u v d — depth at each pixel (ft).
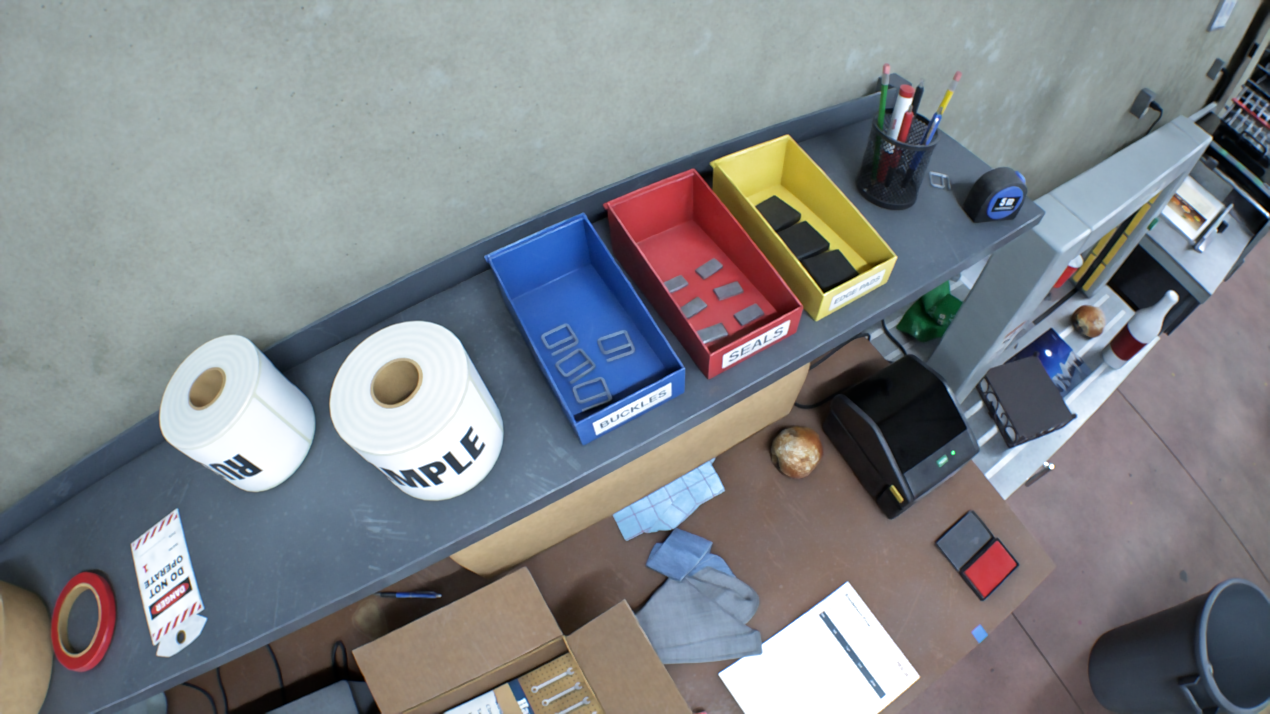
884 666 2.693
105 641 1.223
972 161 2.239
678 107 2.106
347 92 1.409
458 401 1.297
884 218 2.038
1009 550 2.982
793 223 2.003
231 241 1.522
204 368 1.404
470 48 1.513
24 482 1.525
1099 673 4.553
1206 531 5.384
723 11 1.838
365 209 1.739
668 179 1.835
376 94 1.465
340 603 1.386
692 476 3.388
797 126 2.239
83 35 0.846
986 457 3.666
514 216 2.120
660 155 2.261
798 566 3.068
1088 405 3.815
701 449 2.857
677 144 2.259
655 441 1.617
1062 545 5.623
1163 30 3.804
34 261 1.112
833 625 2.848
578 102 1.868
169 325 1.574
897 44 2.391
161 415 1.320
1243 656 3.362
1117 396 6.639
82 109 0.963
